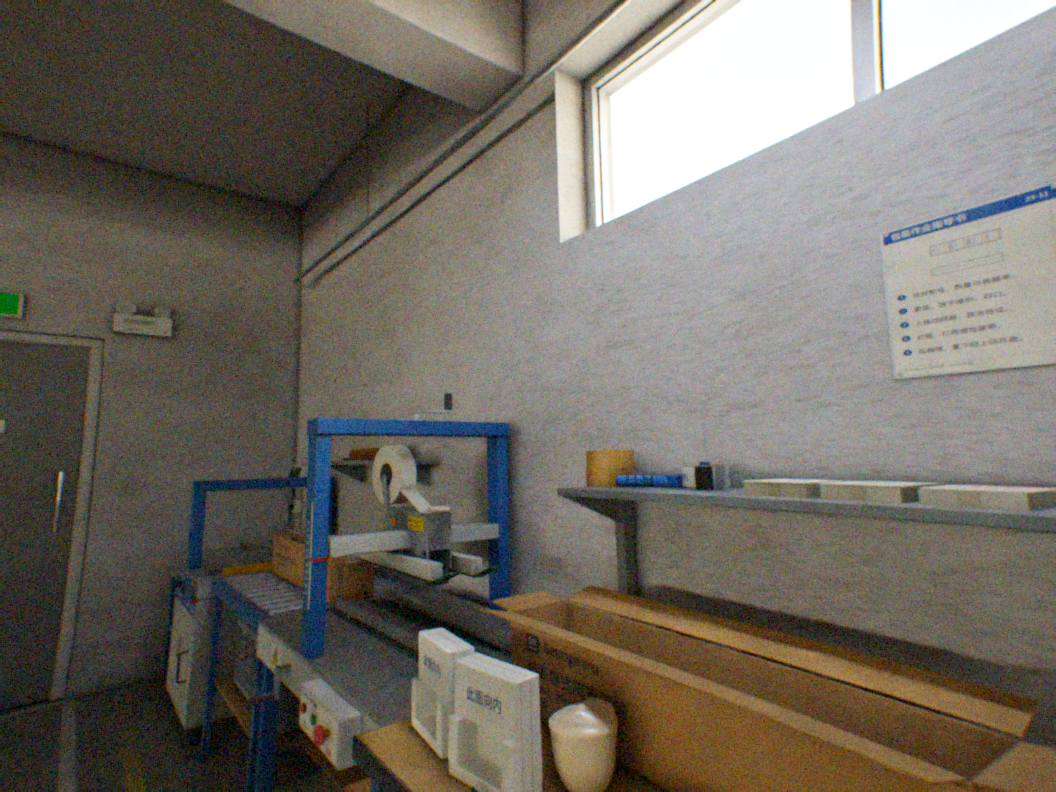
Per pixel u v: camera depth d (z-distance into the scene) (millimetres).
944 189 986
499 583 1769
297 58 2511
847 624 1058
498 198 2043
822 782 689
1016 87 932
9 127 3062
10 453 2994
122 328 3222
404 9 1714
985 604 912
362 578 2020
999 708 719
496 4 1925
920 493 802
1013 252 909
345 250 3239
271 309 3740
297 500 3596
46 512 3043
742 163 1282
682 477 1217
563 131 1823
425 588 2280
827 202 1131
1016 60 937
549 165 1824
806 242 1156
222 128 3016
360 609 1710
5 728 2714
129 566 3162
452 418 2200
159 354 3353
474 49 1849
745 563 1215
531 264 1866
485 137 2136
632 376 1492
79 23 2365
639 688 900
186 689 2448
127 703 2878
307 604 1458
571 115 1852
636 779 887
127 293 3304
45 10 2315
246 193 3718
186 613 2616
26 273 3073
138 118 2947
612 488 1252
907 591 989
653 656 1063
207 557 2988
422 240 2494
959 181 972
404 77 1959
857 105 1105
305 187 3638
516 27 1965
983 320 928
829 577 1084
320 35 1778
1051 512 710
